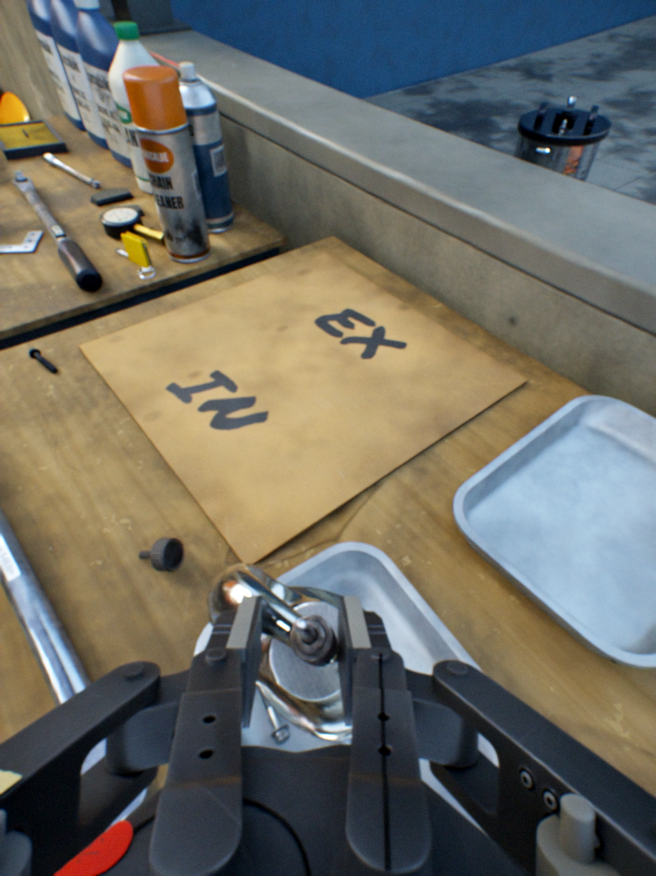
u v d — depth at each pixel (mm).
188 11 2921
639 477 428
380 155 656
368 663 129
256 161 859
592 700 315
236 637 142
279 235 811
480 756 126
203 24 3000
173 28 1086
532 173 614
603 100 3789
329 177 725
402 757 90
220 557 378
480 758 126
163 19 1089
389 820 75
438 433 460
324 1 3341
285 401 488
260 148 832
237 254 771
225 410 479
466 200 566
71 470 434
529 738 104
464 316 634
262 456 440
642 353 479
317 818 85
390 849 71
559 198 567
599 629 341
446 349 544
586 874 86
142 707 117
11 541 364
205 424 466
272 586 235
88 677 322
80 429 467
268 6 3154
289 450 445
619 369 503
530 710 113
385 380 509
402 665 128
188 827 73
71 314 671
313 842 81
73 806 102
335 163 696
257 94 824
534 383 513
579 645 337
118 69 790
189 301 610
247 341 552
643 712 311
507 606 354
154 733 119
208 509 403
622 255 482
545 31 4655
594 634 311
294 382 507
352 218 723
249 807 87
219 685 118
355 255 688
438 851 80
